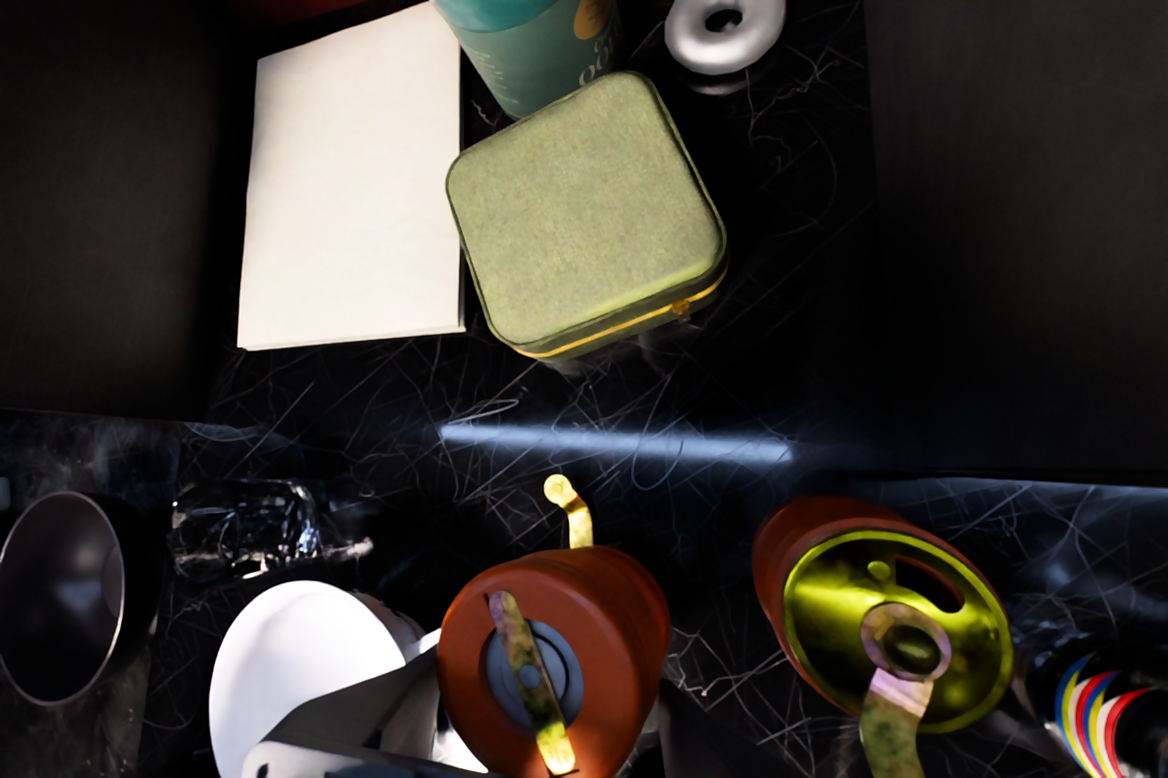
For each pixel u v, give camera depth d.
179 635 0.372
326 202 0.375
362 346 0.356
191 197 0.392
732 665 0.250
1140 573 0.206
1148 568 0.205
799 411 0.257
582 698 0.162
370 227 0.357
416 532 0.319
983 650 0.143
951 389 0.177
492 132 0.347
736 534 0.258
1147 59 0.092
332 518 0.342
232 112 0.426
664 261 0.240
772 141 0.282
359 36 0.390
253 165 0.408
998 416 0.146
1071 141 0.112
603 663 0.156
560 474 0.294
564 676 0.162
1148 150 0.092
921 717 0.146
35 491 0.560
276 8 0.420
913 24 0.204
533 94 0.301
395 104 0.367
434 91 0.356
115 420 0.533
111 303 0.339
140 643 0.418
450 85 0.352
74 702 0.490
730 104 0.293
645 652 0.173
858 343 0.253
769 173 0.280
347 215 0.366
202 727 0.352
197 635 0.366
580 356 0.301
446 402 0.327
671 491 0.272
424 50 0.365
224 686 0.273
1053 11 0.117
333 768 0.112
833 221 0.265
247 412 0.383
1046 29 0.120
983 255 0.153
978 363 0.157
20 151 0.297
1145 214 0.093
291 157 0.395
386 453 0.336
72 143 0.321
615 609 0.166
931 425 0.196
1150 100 0.091
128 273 0.349
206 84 0.405
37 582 0.476
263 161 0.405
